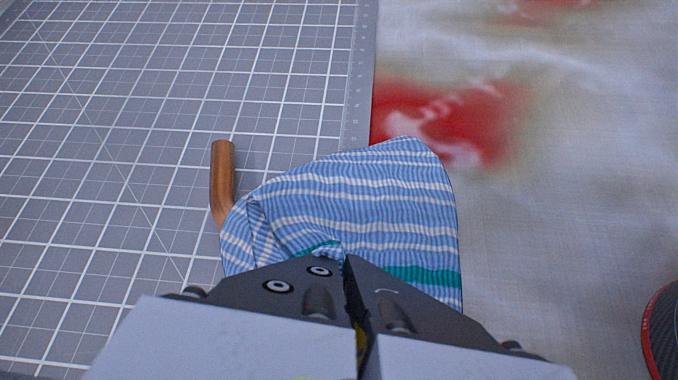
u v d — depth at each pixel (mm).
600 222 171
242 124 211
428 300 102
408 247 141
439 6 264
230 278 88
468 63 231
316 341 67
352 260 128
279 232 140
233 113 216
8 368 149
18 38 266
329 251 126
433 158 165
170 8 276
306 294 90
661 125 198
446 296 135
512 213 176
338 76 228
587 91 214
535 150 194
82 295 163
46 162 204
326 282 99
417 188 153
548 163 189
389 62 236
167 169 197
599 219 172
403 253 140
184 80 233
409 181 154
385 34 250
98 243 176
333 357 64
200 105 221
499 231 171
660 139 193
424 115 211
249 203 152
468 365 69
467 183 185
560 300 154
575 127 200
